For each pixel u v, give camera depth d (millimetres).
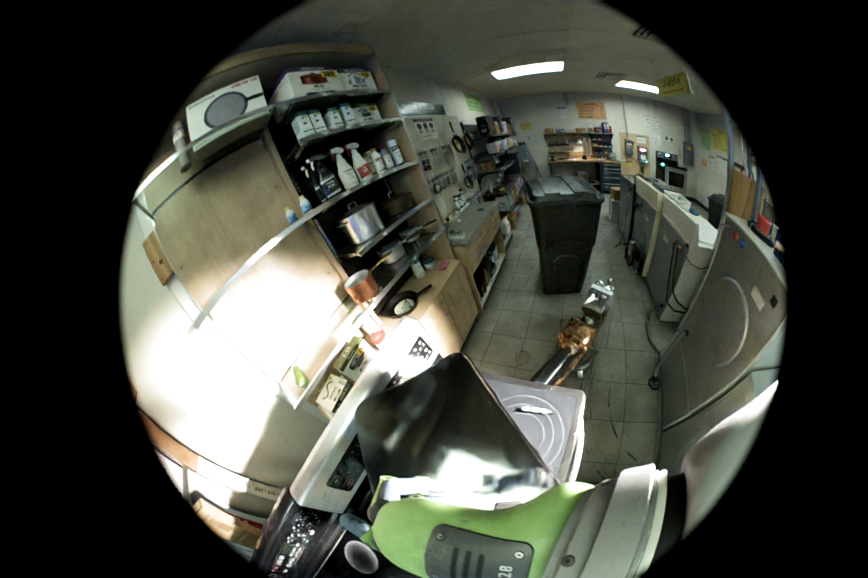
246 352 630
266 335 738
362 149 1107
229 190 450
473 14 394
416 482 125
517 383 680
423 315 1327
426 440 322
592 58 830
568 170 4403
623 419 969
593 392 1234
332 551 237
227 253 521
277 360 787
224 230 484
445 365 442
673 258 1058
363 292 1023
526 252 2857
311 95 447
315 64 407
